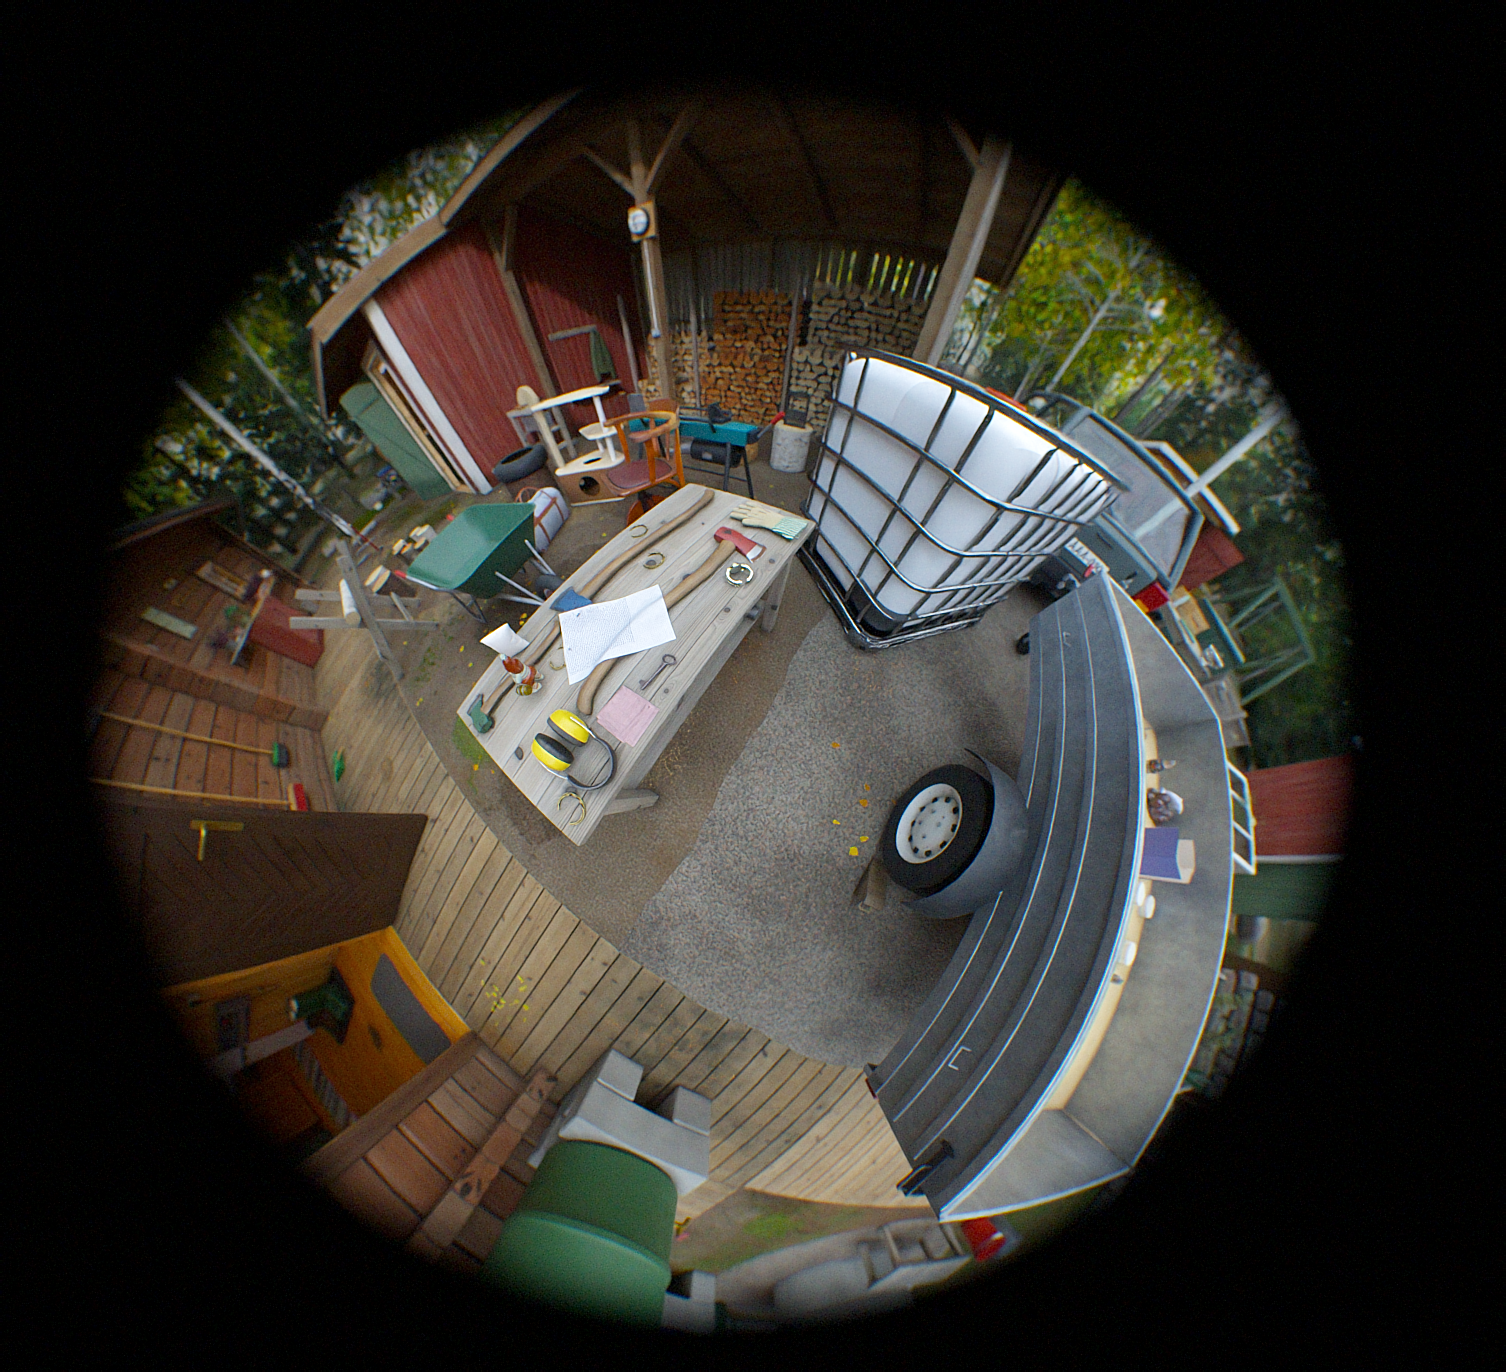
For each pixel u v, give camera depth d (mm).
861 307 1042
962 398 379
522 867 991
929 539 675
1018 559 754
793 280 1097
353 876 594
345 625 859
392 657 1229
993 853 486
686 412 2704
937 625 1289
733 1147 435
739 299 1313
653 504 1412
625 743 542
